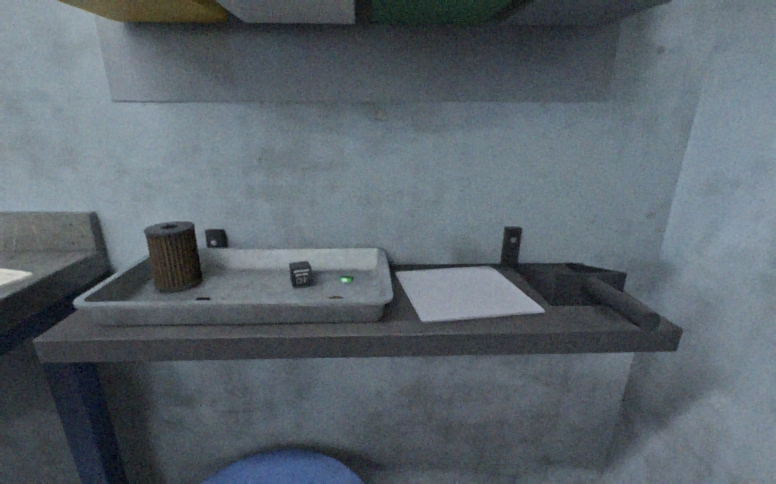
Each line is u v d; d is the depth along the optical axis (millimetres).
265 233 596
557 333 415
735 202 499
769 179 457
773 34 451
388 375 689
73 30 499
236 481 634
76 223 563
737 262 497
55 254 562
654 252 627
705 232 543
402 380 693
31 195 566
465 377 696
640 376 674
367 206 587
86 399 593
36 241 570
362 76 526
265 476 643
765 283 462
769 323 458
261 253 571
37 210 573
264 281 538
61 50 506
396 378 692
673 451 603
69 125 536
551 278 468
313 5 411
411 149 562
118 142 545
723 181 515
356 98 535
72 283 529
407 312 455
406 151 562
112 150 549
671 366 606
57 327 421
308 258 575
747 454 486
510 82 534
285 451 691
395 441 739
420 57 521
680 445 590
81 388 583
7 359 653
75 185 563
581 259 627
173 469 744
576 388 712
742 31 488
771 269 455
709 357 538
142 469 741
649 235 617
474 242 612
